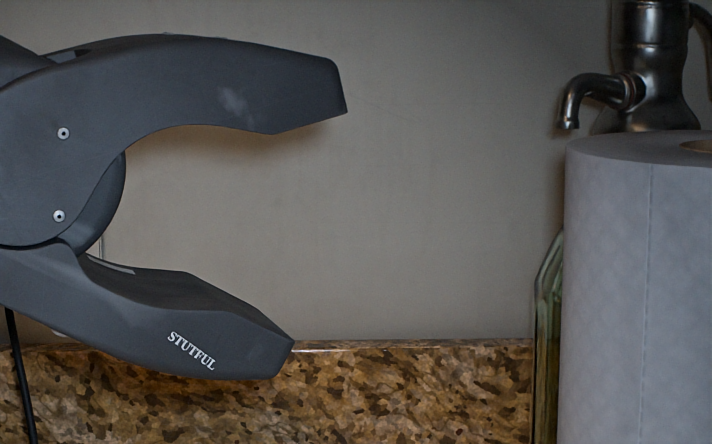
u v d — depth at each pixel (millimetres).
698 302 494
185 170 827
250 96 462
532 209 822
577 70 802
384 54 805
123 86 450
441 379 826
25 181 452
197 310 474
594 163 515
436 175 820
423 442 836
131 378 835
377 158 820
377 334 844
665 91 672
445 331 842
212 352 480
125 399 838
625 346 515
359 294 839
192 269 840
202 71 455
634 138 565
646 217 499
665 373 506
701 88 801
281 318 845
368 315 842
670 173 490
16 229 455
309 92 469
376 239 831
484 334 841
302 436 838
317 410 834
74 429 844
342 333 845
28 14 809
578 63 801
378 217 828
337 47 806
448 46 802
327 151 820
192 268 840
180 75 454
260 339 485
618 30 674
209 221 833
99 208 469
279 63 464
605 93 663
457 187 821
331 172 823
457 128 813
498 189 820
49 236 457
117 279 504
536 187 819
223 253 837
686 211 489
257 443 841
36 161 451
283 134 819
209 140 822
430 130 814
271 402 834
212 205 831
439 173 820
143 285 507
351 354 825
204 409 837
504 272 832
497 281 833
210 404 836
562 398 558
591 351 530
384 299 839
